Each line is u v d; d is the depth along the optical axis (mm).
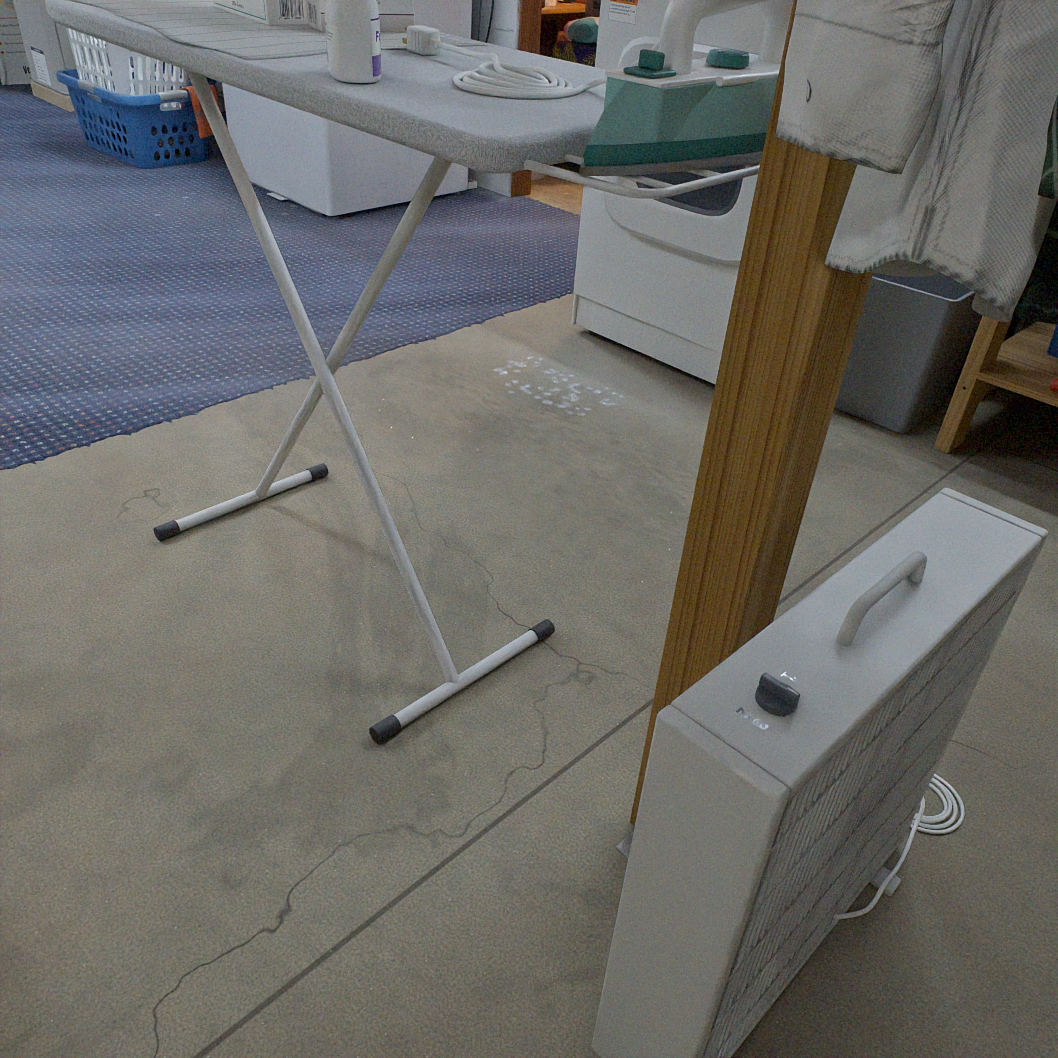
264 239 1367
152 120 3727
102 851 1209
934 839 1306
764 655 793
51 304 2631
